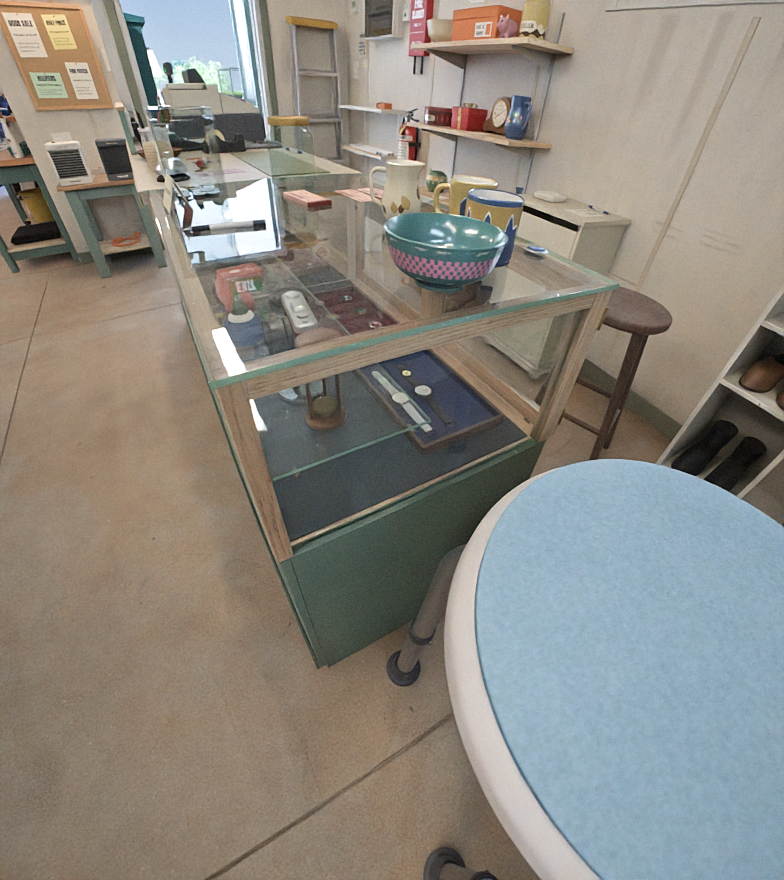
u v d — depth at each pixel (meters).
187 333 2.113
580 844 0.232
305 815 0.759
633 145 1.421
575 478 0.472
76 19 2.011
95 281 2.594
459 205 0.589
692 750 0.271
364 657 1.001
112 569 1.113
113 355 1.928
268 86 2.725
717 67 1.112
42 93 2.130
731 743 0.274
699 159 1.253
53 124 2.252
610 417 1.253
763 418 1.351
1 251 2.553
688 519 0.435
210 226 0.603
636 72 1.311
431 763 0.837
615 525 0.424
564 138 1.653
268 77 2.682
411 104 2.431
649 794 0.251
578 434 1.694
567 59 1.502
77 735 0.812
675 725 0.283
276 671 0.959
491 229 0.468
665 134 1.312
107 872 0.659
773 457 1.359
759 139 1.094
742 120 1.112
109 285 2.550
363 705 0.918
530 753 0.269
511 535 0.409
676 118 1.263
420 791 0.798
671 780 0.257
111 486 1.333
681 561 0.393
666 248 1.461
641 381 1.762
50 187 2.438
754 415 1.375
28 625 0.972
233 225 0.615
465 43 1.582
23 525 1.190
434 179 2.228
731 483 1.332
